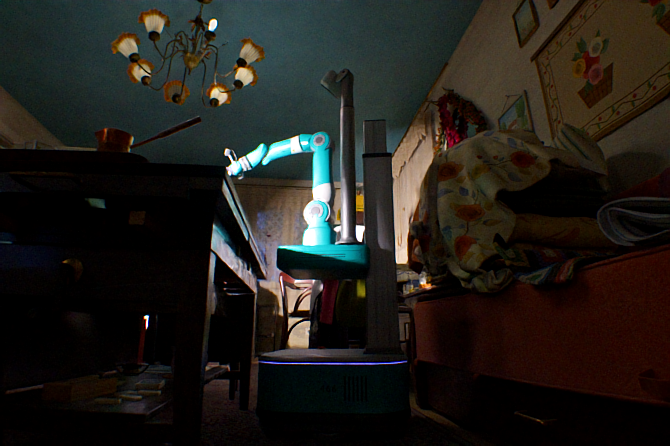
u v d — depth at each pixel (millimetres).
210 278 717
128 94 3322
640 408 539
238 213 829
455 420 1306
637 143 1267
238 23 2568
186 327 670
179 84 2413
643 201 548
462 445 991
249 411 1455
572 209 1227
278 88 3309
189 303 682
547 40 1748
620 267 568
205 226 729
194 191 642
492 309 960
